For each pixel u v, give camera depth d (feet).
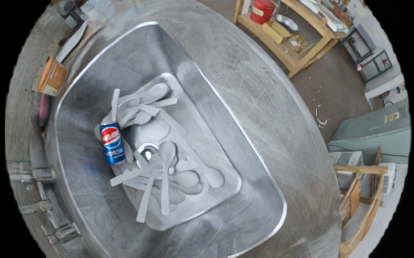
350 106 3.559
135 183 0.975
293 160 0.464
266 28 2.781
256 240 0.439
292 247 0.410
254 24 3.026
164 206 0.814
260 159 0.477
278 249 0.398
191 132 1.122
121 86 0.990
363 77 3.952
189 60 0.556
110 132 0.872
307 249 0.380
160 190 0.992
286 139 0.476
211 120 0.903
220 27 0.563
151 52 0.881
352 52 3.901
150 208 1.027
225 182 1.061
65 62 0.598
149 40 0.753
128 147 1.076
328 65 3.853
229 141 0.775
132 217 0.891
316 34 4.210
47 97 0.467
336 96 3.615
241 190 1.009
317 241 0.380
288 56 2.839
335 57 3.989
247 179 0.895
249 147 0.519
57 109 0.528
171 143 1.087
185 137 1.117
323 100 3.579
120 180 0.810
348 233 0.764
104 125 0.847
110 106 1.090
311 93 3.612
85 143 0.836
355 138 1.946
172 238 0.796
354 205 1.030
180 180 1.041
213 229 0.716
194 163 1.086
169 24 0.575
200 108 1.018
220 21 0.572
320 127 3.437
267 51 3.840
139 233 0.812
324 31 1.236
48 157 0.468
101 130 0.838
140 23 0.592
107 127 0.852
